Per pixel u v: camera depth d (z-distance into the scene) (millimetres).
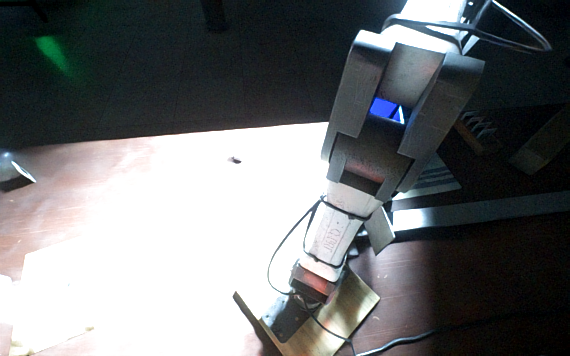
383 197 242
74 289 524
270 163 729
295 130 809
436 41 183
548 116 877
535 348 483
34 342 470
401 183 224
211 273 549
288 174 708
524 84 2470
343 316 494
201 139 777
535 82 2494
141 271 547
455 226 627
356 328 496
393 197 651
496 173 727
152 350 468
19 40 2732
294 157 744
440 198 673
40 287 524
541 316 515
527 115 877
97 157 728
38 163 710
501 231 622
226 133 795
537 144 700
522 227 630
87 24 2973
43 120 2033
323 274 381
